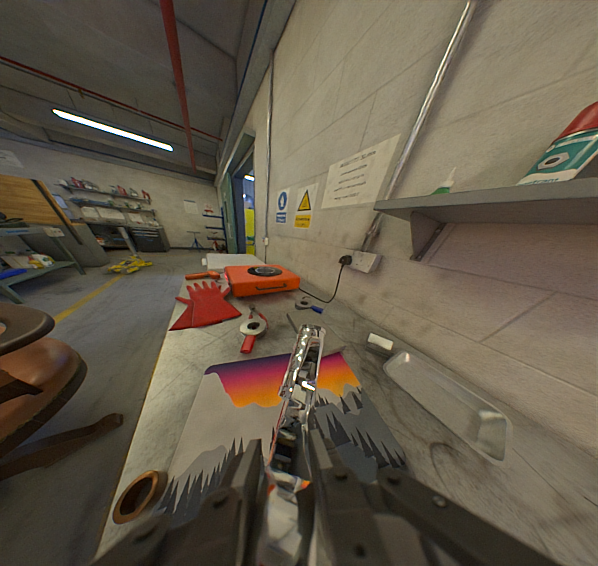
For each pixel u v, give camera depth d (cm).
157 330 125.7
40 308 134.9
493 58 25.8
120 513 14.1
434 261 37.5
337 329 49.6
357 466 20.3
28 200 180.1
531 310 27.0
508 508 18.5
